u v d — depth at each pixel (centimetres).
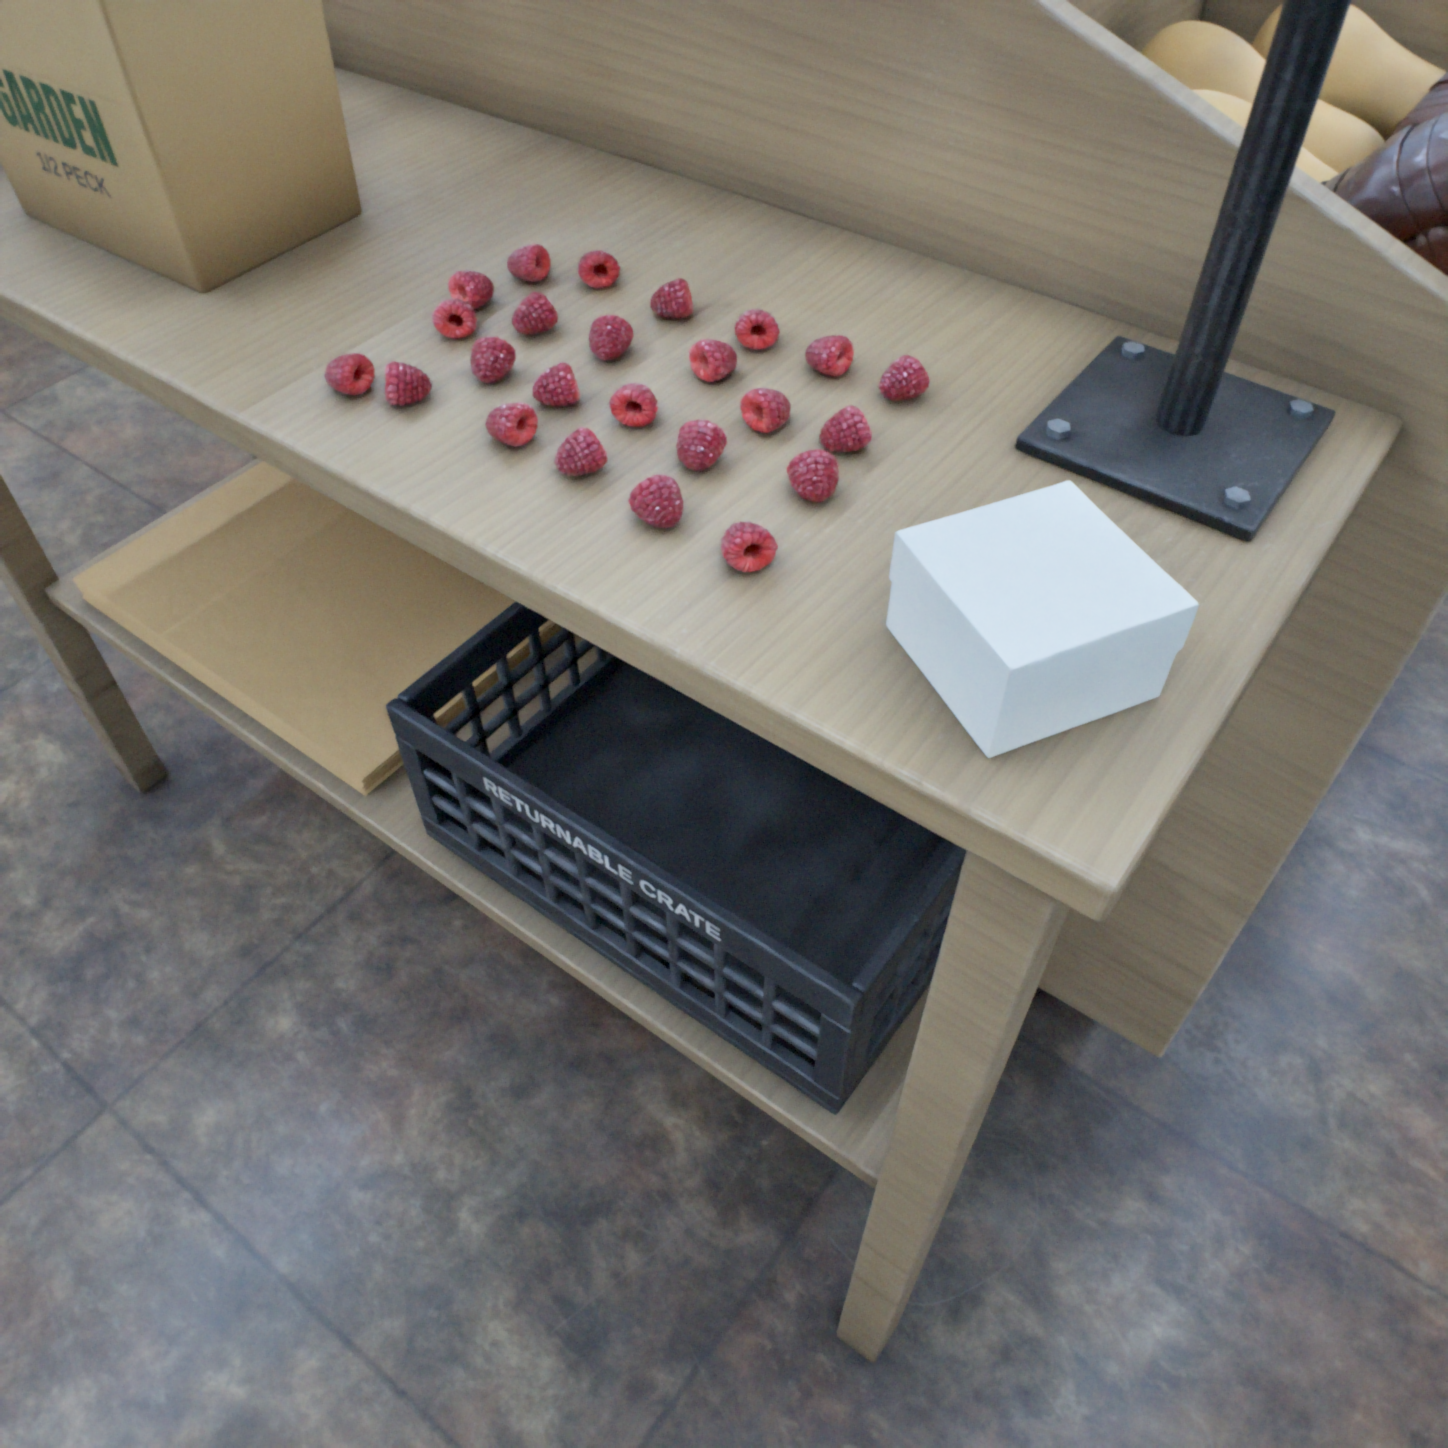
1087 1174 110.2
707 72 72.2
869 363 62.7
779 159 72.9
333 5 88.3
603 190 76.7
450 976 124.5
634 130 78.4
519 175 78.3
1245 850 84.8
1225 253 50.2
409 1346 100.6
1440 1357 99.2
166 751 145.3
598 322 62.2
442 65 85.3
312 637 109.1
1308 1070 116.8
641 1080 116.7
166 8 58.5
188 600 112.4
